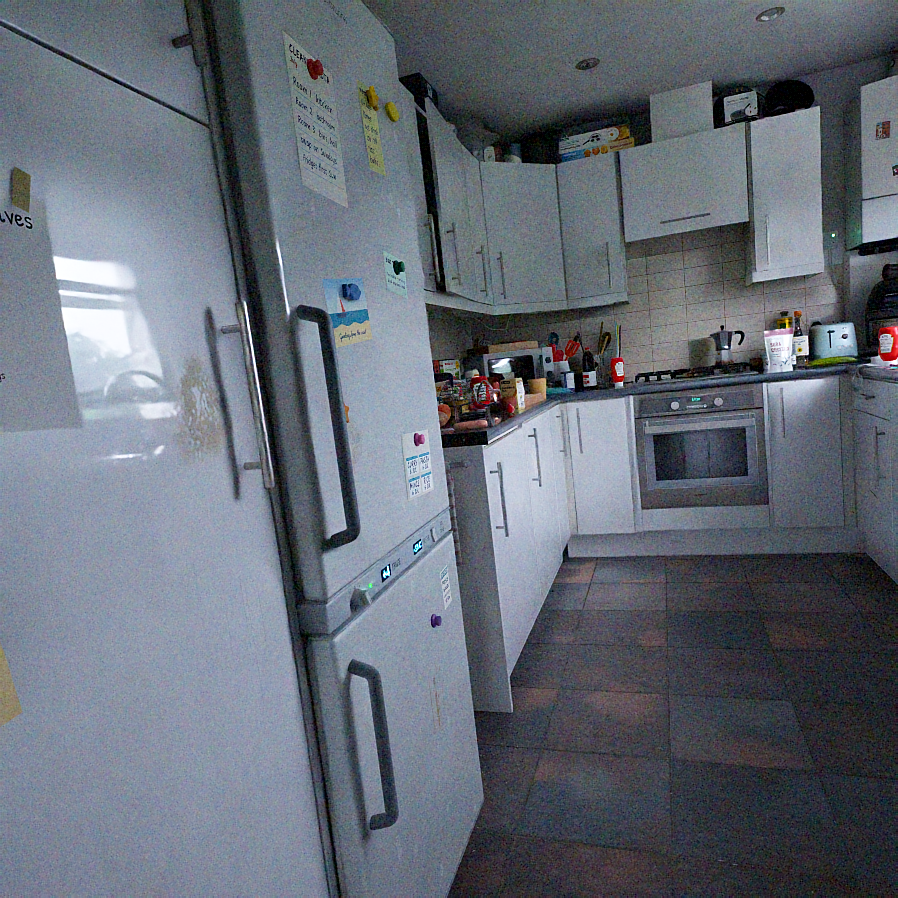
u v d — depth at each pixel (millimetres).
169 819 718
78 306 650
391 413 1229
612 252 3558
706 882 1386
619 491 3470
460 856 1421
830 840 1463
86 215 668
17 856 560
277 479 965
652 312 3847
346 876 1030
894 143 3118
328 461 990
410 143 2416
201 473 799
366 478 1109
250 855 842
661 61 3055
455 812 1410
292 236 938
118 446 684
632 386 3407
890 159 3132
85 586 636
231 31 863
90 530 645
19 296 592
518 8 2450
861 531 3075
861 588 2798
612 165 3490
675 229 3448
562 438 3515
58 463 617
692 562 3351
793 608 2670
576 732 1968
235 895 812
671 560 3418
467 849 1550
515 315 4088
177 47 813
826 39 3064
